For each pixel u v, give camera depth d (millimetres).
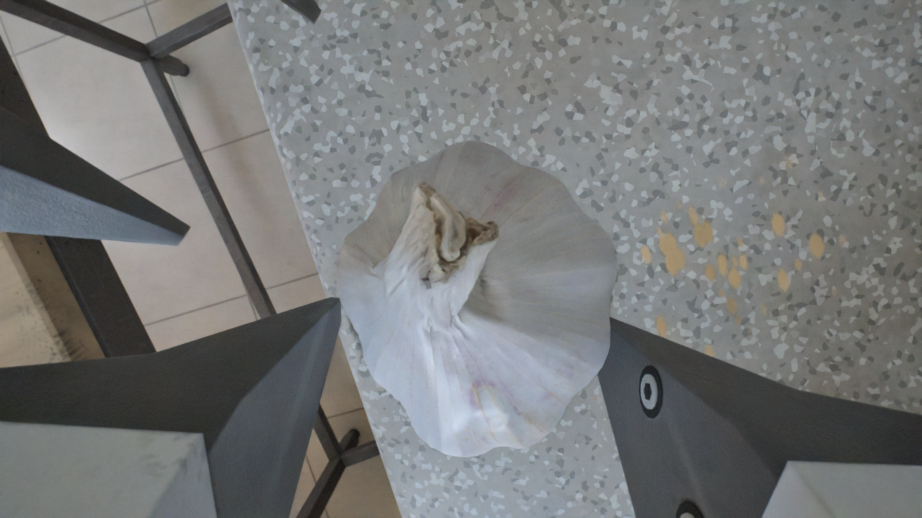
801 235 150
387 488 1145
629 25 145
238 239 959
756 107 146
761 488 51
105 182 90
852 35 142
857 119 145
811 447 53
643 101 148
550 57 147
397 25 148
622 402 88
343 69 151
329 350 98
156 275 1107
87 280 188
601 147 150
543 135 150
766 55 144
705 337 156
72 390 52
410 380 84
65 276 180
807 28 143
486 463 165
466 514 168
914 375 154
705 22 144
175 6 1028
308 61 151
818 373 156
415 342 77
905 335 153
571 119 149
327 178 156
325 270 160
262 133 1053
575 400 161
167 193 1081
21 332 165
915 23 141
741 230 151
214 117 1054
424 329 75
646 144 149
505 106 150
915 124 144
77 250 189
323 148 154
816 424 57
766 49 144
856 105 145
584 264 81
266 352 68
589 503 165
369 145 154
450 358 78
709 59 145
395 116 152
